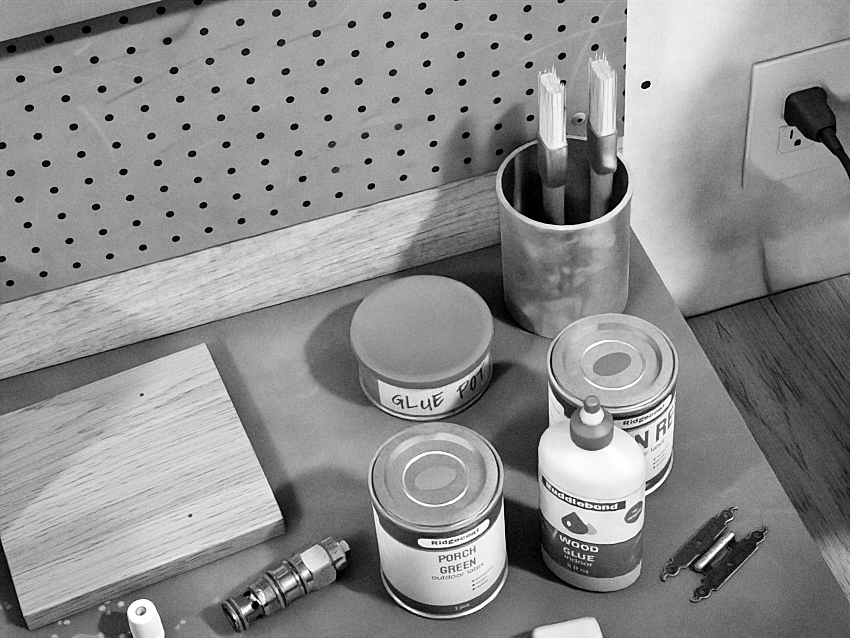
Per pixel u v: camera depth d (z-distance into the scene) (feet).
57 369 4.331
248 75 3.836
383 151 4.094
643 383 3.650
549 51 4.007
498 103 4.080
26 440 4.096
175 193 4.022
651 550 3.727
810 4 4.250
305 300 4.389
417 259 4.396
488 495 3.477
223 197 4.068
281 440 4.076
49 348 4.288
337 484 3.963
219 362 4.277
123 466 4.002
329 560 3.712
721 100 4.402
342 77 3.907
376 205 4.229
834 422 4.628
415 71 3.948
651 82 4.297
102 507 3.925
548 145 3.878
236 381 4.225
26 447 4.081
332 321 4.325
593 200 4.073
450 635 3.643
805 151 4.583
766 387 4.742
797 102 4.391
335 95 3.938
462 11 3.862
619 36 4.029
